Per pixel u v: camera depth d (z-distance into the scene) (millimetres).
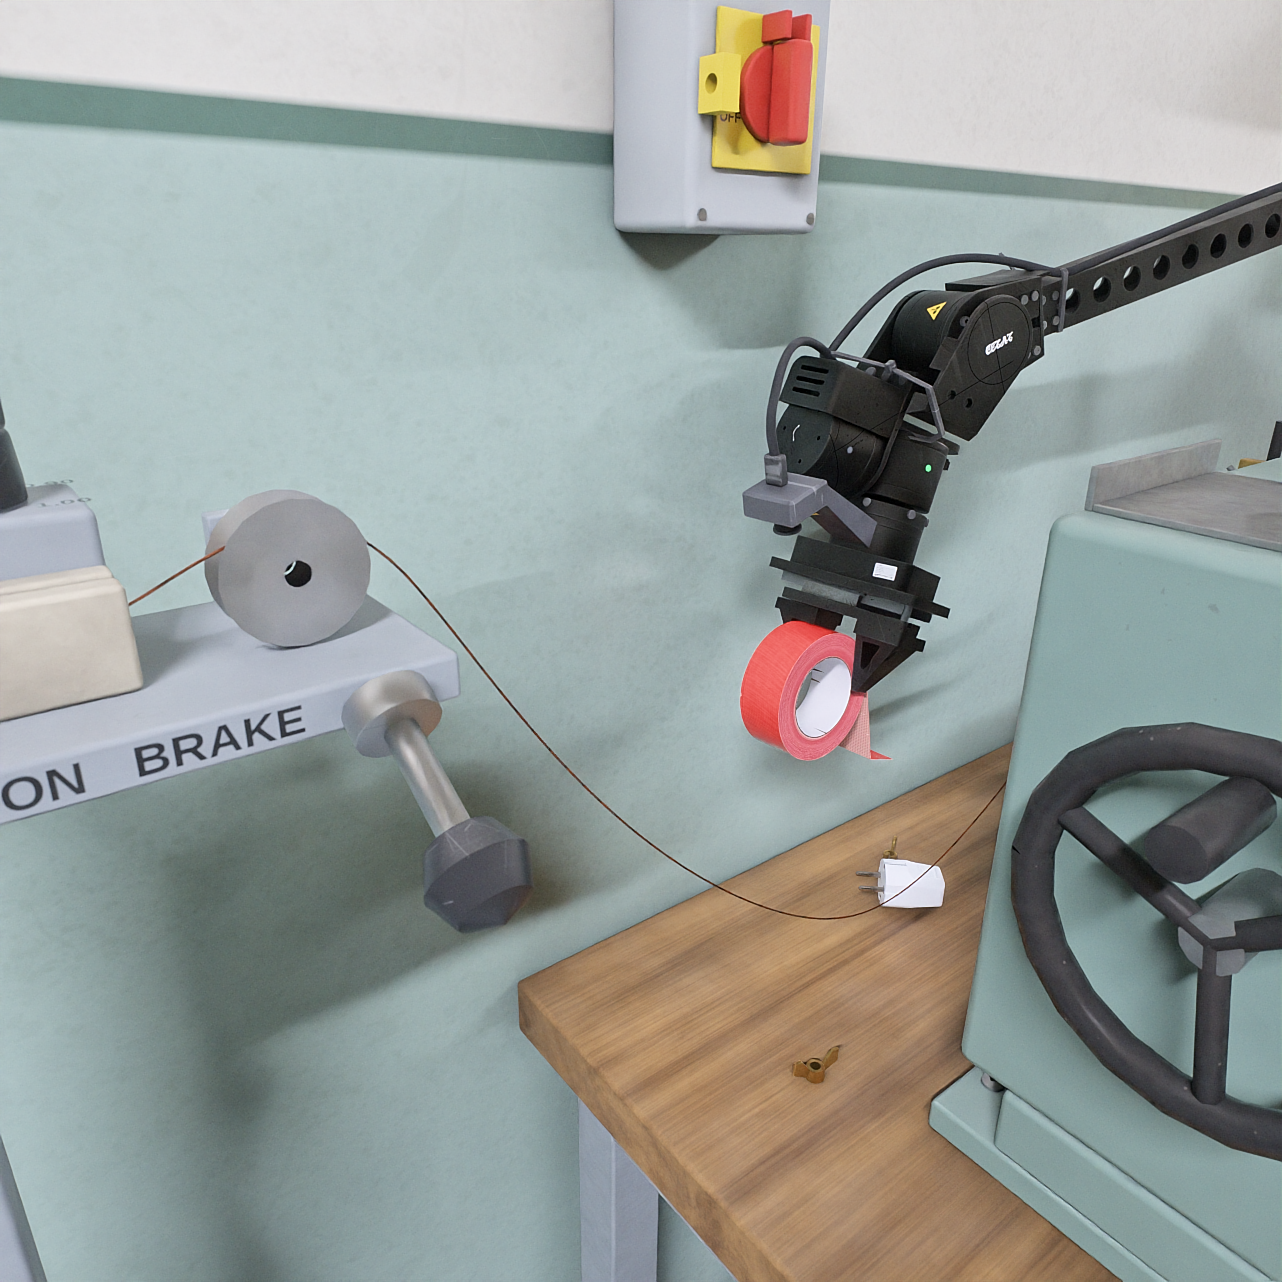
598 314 560
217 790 506
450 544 546
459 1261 735
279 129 431
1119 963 444
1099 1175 479
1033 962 418
